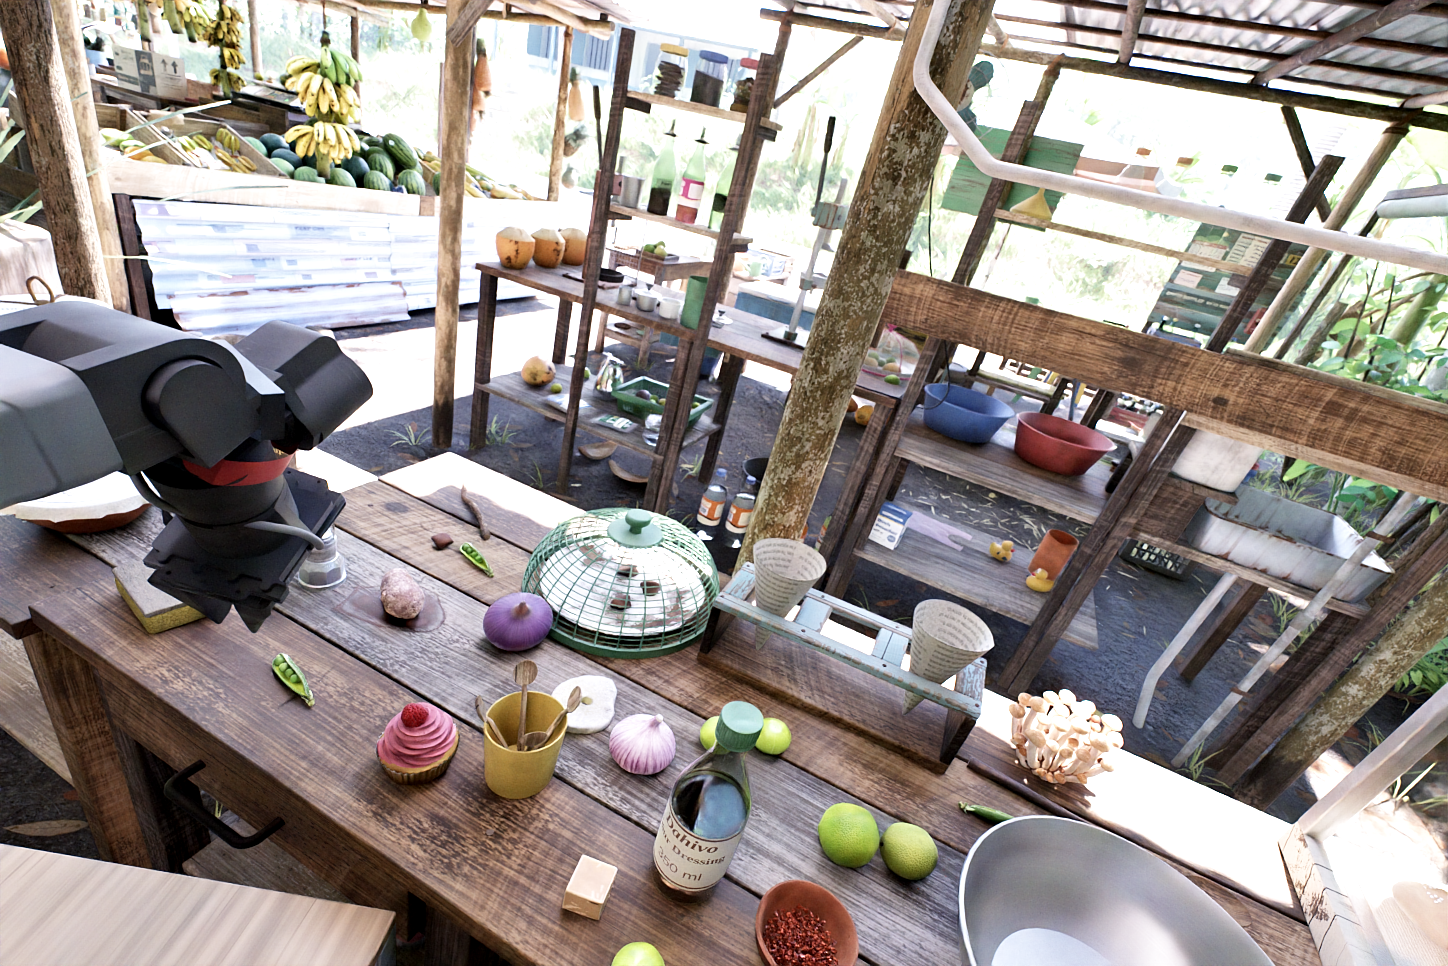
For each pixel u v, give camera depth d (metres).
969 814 0.675
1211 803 0.760
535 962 0.478
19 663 1.189
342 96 3.327
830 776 0.681
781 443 0.901
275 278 3.462
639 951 0.469
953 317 1.789
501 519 0.974
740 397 4.238
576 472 2.874
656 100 1.993
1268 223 0.586
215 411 0.313
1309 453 1.585
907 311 1.833
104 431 0.276
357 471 1.220
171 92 4.266
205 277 3.176
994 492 3.690
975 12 0.651
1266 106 5.474
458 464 1.092
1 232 2.331
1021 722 0.761
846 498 2.211
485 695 0.681
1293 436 1.568
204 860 0.883
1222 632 2.331
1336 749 2.244
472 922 0.496
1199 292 4.782
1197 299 4.801
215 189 2.982
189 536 0.416
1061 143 3.638
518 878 0.527
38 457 0.260
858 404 4.639
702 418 2.901
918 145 0.706
